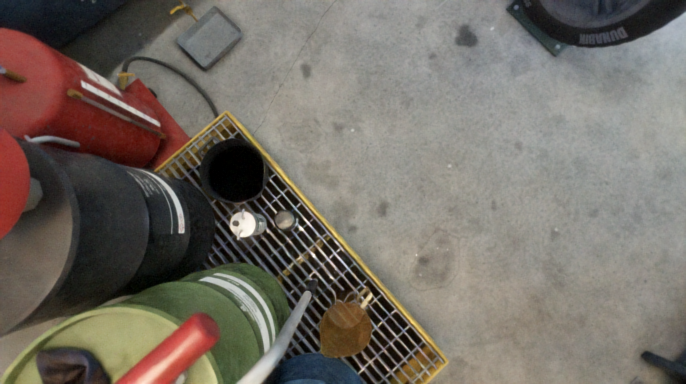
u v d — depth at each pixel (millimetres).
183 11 1496
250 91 1452
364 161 1415
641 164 1415
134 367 232
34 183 559
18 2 1017
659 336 1334
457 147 1423
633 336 1333
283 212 1053
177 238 885
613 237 1379
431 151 1421
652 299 1350
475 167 1413
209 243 1108
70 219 546
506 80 1459
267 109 1442
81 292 611
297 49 1475
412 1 1503
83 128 917
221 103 1445
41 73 812
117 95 1048
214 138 1100
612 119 1438
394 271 1362
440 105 1445
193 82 1437
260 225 1050
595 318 1341
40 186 568
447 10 1498
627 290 1354
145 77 1459
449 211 1391
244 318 716
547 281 1357
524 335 1332
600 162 1416
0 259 554
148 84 1455
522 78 1460
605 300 1349
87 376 513
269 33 1484
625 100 1448
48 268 552
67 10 1107
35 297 547
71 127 884
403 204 1394
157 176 944
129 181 745
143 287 868
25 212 563
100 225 607
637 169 1412
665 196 1399
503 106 1445
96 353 536
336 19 1492
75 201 558
